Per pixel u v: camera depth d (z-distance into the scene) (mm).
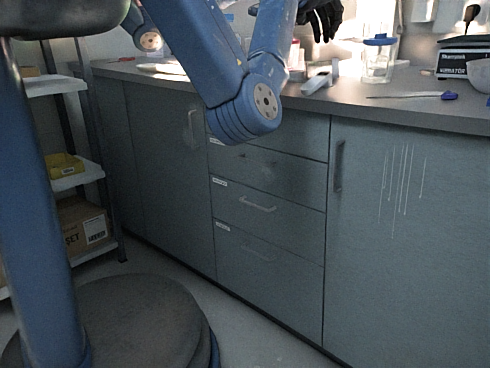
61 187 1681
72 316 979
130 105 1689
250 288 1495
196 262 1708
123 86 1680
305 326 1344
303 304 1317
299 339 1488
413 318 1046
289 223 1248
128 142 1798
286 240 1281
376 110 922
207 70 694
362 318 1162
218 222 1510
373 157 980
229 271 1557
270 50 821
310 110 1045
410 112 872
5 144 787
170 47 701
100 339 1146
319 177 1111
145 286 1347
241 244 1452
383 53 1414
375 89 1104
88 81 1652
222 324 1569
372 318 1137
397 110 889
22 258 870
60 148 1994
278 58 828
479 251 882
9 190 815
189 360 1120
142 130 1686
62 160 1908
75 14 769
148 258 2007
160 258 2001
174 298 1284
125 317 1218
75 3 758
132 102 1671
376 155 973
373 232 1046
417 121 867
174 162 1594
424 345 1050
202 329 1250
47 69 1861
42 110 1898
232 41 709
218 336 1514
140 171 1805
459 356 994
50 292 923
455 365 1009
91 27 808
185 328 1164
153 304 1264
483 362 959
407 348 1088
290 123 1125
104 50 2035
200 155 1461
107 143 1940
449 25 1359
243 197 1341
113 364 1065
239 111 702
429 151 886
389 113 903
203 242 1624
